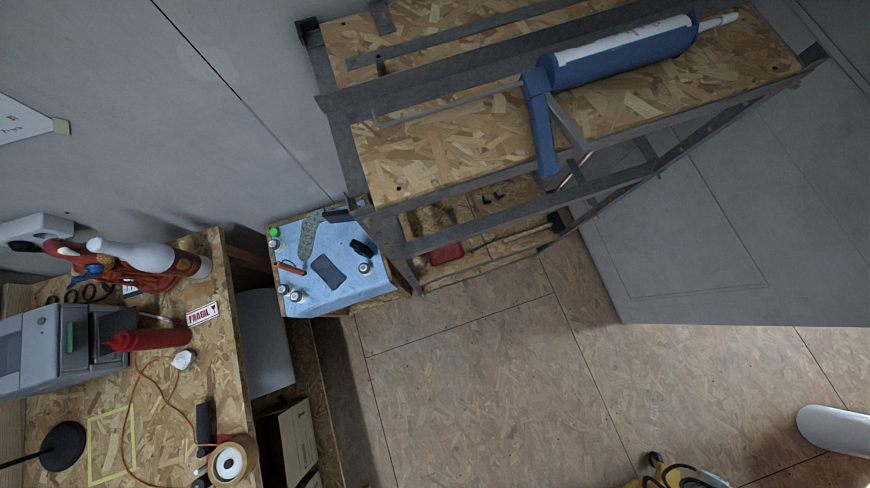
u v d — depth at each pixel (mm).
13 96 460
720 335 1610
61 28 404
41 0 374
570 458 1483
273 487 1189
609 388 1560
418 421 1551
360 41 478
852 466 1432
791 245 791
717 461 1457
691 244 1079
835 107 644
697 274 1091
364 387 1604
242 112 619
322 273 1020
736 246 929
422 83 449
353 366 1635
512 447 1504
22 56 419
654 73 442
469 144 421
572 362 1600
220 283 861
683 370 1571
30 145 540
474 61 442
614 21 458
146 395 787
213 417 767
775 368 1557
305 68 573
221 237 907
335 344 1669
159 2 412
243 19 464
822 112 665
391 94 446
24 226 684
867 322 692
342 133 451
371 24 487
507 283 1726
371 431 1547
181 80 519
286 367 1337
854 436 1300
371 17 491
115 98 512
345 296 1001
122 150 611
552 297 1696
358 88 420
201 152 683
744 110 524
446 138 425
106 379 801
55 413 783
